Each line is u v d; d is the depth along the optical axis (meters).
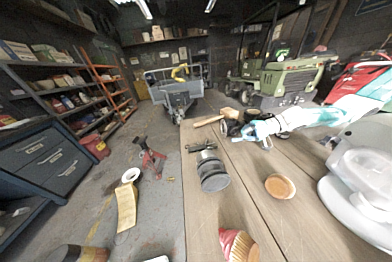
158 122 2.608
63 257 0.263
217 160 0.302
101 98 2.173
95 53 2.622
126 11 3.452
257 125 0.337
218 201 0.277
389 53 1.455
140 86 4.565
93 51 2.564
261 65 2.337
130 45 3.836
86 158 1.404
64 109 1.453
